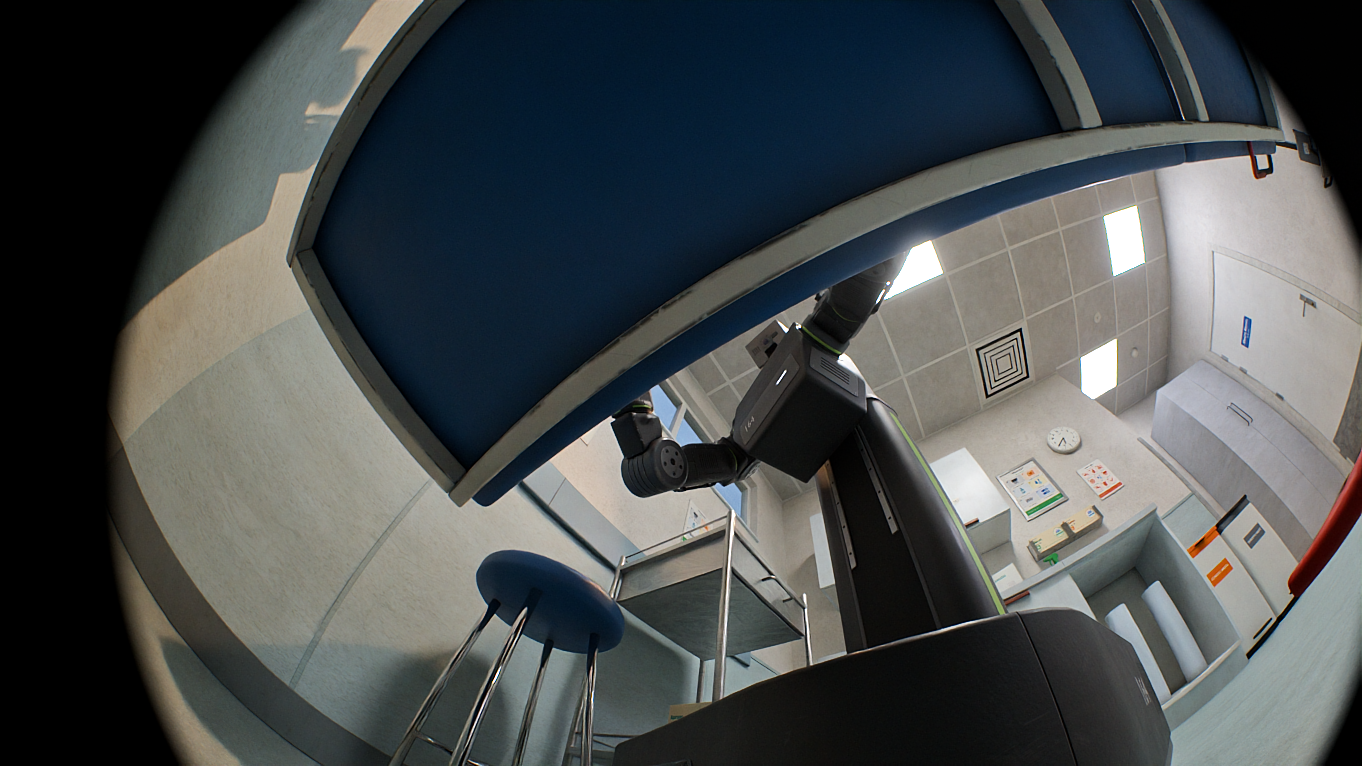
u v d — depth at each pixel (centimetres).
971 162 19.2
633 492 61.0
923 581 39.1
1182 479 117.3
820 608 227.2
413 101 13.8
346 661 31.8
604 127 21.1
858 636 44.4
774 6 14.0
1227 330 113.9
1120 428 171.9
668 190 25.3
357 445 49.9
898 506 49.7
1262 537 45.9
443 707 46.2
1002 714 7.4
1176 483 119.9
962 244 196.3
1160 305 185.7
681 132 22.1
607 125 21.1
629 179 24.4
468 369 34.4
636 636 110.7
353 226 20.6
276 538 26.0
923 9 12.3
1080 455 184.3
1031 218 175.1
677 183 24.9
